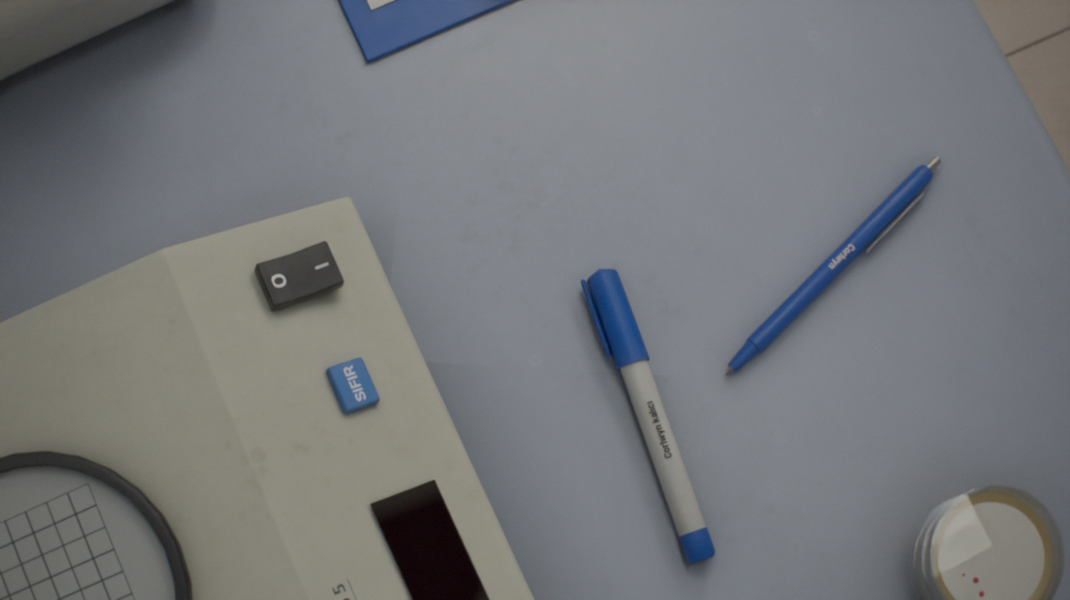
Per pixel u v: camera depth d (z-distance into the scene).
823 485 0.668
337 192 0.701
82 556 0.587
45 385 0.608
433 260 0.693
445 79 0.714
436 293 0.690
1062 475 0.668
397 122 0.709
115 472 0.593
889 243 0.694
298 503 0.602
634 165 0.703
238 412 0.607
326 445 0.616
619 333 0.670
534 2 0.723
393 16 0.719
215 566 0.591
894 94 0.711
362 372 0.629
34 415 0.605
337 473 0.613
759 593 0.657
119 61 0.718
